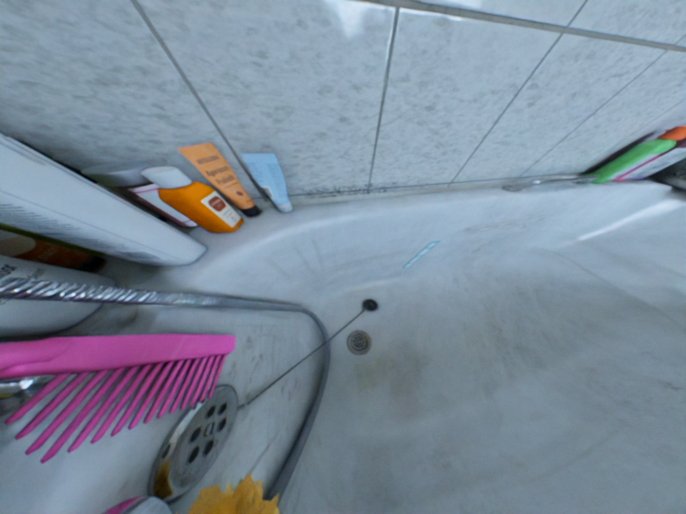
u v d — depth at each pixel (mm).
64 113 132
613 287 439
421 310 473
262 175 198
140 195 160
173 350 116
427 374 360
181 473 100
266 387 190
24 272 104
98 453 81
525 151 286
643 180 410
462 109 198
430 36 138
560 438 241
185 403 111
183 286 149
